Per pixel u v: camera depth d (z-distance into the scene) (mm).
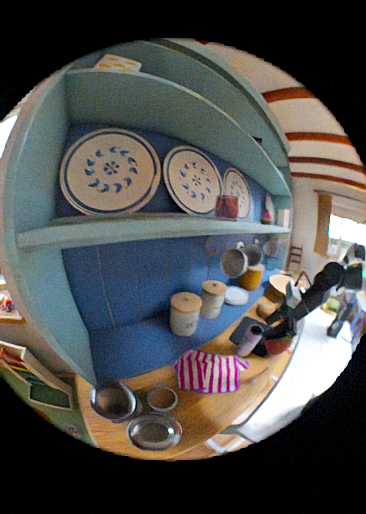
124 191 285
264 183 632
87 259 300
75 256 280
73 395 189
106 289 346
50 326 117
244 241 683
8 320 134
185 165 365
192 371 241
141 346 326
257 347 293
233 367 239
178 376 234
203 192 413
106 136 225
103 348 290
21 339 171
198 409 132
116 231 145
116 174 268
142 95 128
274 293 599
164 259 426
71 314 237
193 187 389
